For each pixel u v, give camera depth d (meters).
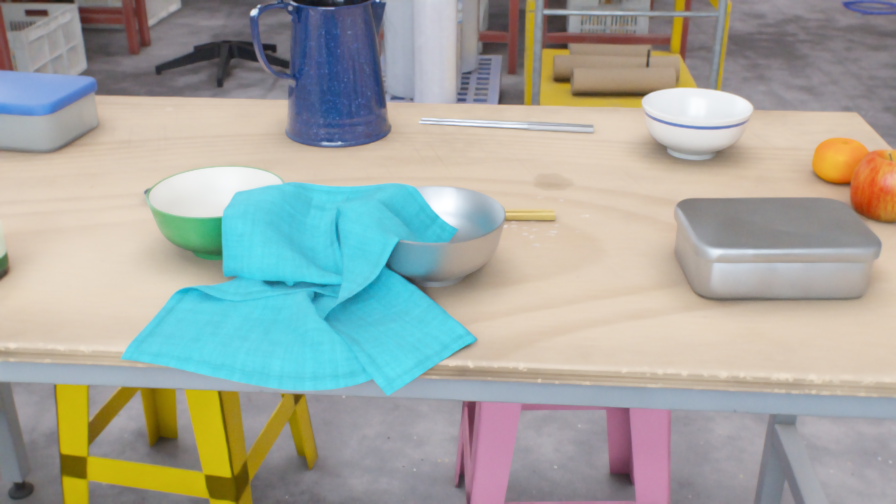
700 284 0.888
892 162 1.024
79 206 1.083
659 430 1.402
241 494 1.526
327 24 1.202
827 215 0.923
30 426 1.945
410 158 1.220
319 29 1.206
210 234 0.915
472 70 3.784
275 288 0.892
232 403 1.486
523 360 0.798
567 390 0.823
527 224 1.040
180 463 1.840
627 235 1.015
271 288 0.890
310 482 1.791
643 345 0.819
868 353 0.808
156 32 4.928
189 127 1.327
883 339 0.828
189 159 1.216
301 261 0.897
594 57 3.501
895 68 4.323
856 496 1.757
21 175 1.167
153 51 4.589
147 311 0.871
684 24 4.089
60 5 4.166
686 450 1.876
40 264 0.955
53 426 1.945
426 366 0.791
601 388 0.820
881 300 0.890
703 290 0.887
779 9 5.416
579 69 3.350
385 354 0.802
